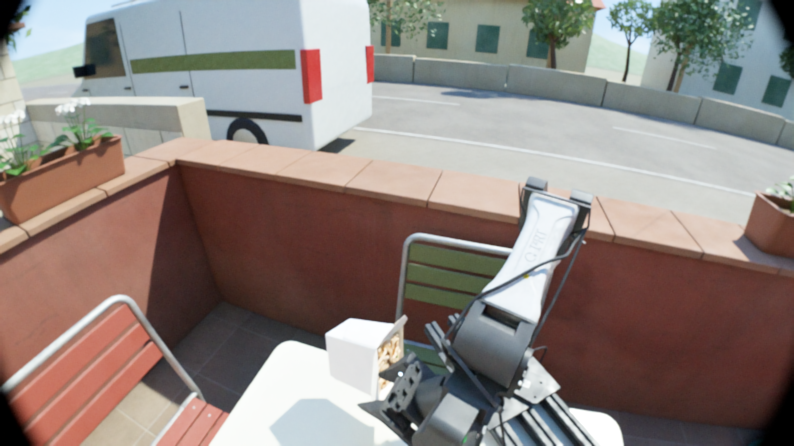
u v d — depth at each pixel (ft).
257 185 4.180
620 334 3.522
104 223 3.539
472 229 3.491
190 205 4.878
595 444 1.682
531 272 1.111
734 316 2.914
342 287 4.601
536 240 1.196
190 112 5.369
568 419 1.841
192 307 5.235
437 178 3.938
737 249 2.729
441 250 3.243
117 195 3.660
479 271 3.200
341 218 3.990
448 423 0.893
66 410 1.792
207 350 4.951
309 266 4.610
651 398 3.851
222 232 4.917
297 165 4.174
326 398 2.068
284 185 4.029
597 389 4.068
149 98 5.820
